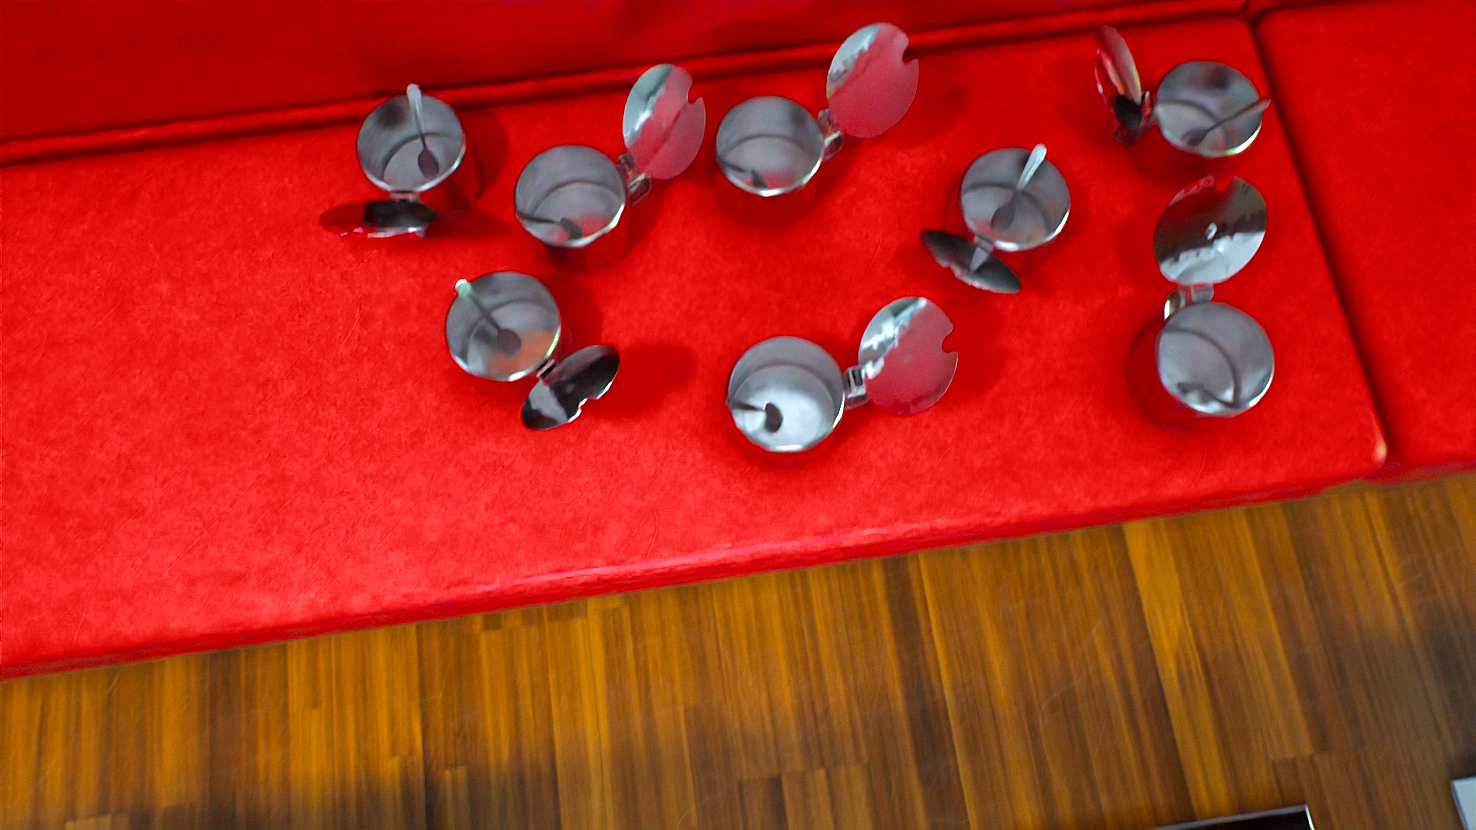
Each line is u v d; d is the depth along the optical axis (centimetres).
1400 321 94.2
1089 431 91.2
